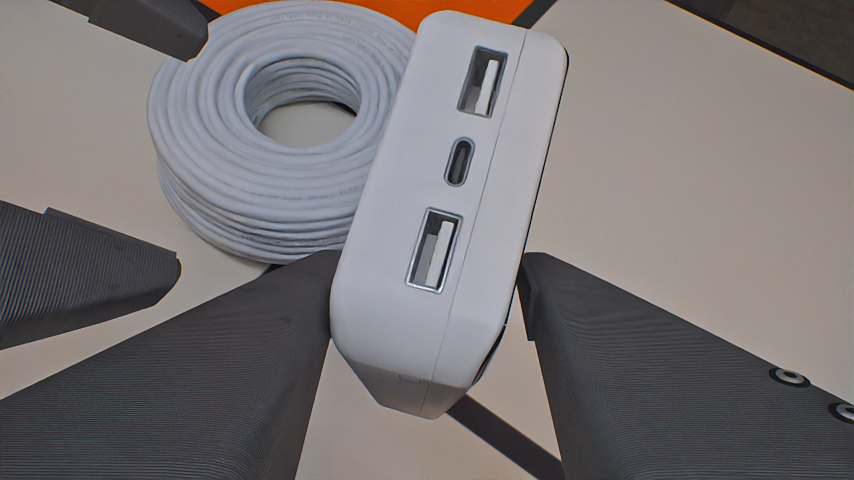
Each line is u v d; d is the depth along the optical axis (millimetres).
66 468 60
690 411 70
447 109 105
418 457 300
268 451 68
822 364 345
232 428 66
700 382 76
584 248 370
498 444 306
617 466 63
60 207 353
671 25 483
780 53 477
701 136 425
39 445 63
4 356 307
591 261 366
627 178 401
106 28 112
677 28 482
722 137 427
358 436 302
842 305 366
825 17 1942
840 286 372
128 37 114
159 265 86
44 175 363
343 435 302
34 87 396
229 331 88
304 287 103
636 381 76
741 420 68
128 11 110
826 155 426
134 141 381
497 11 473
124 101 396
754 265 375
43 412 68
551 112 106
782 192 406
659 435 65
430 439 305
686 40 475
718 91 450
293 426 80
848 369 345
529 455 305
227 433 65
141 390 73
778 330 353
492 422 312
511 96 107
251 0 455
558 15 477
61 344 313
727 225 388
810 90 459
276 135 393
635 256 370
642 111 433
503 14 472
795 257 380
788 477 59
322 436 301
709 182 405
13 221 74
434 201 100
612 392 74
